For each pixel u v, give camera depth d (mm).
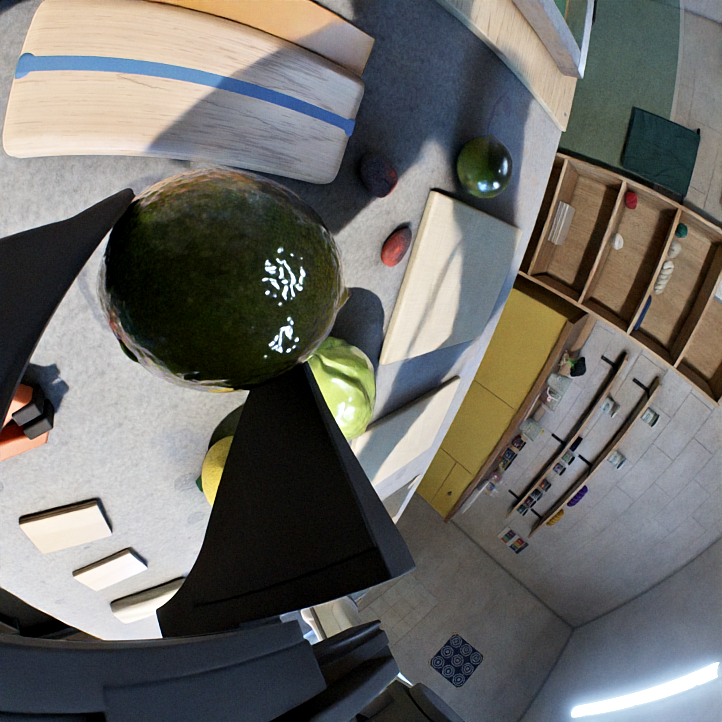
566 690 1347
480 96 237
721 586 748
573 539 2118
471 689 1726
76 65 57
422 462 781
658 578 1458
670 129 850
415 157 242
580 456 1994
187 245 50
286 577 71
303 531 75
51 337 135
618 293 1547
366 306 315
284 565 73
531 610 2362
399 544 77
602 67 1007
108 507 224
